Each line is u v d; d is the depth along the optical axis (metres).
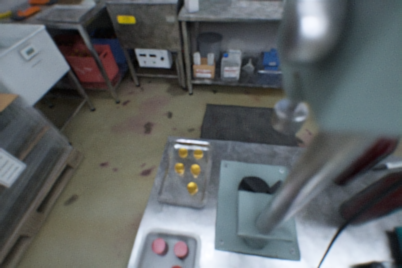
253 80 2.099
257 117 2.014
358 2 0.095
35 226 1.344
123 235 1.339
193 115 2.060
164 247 0.473
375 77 0.096
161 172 0.640
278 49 0.267
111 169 1.668
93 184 1.584
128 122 2.015
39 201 1.359
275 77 2.125
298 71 0.171
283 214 0.310
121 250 1.282
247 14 1.587
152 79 2.485
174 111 2.104
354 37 0.096
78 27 1.545
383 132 0.124
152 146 1.814
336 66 0.110
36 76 1.445
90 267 1.226
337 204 0.586
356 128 0.124
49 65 1.541
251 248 0.503
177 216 0.574
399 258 0.497
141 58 2.065
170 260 0.503
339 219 0.559
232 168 0.651
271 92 2.271
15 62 1.295
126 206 1.465
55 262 1.247
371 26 0.085
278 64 2.130
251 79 2.111
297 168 0.231
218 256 0.508
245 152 0.712
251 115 2.035
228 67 1.989
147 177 1.613
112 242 1.313
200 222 0.562
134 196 1.513
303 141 1.813
